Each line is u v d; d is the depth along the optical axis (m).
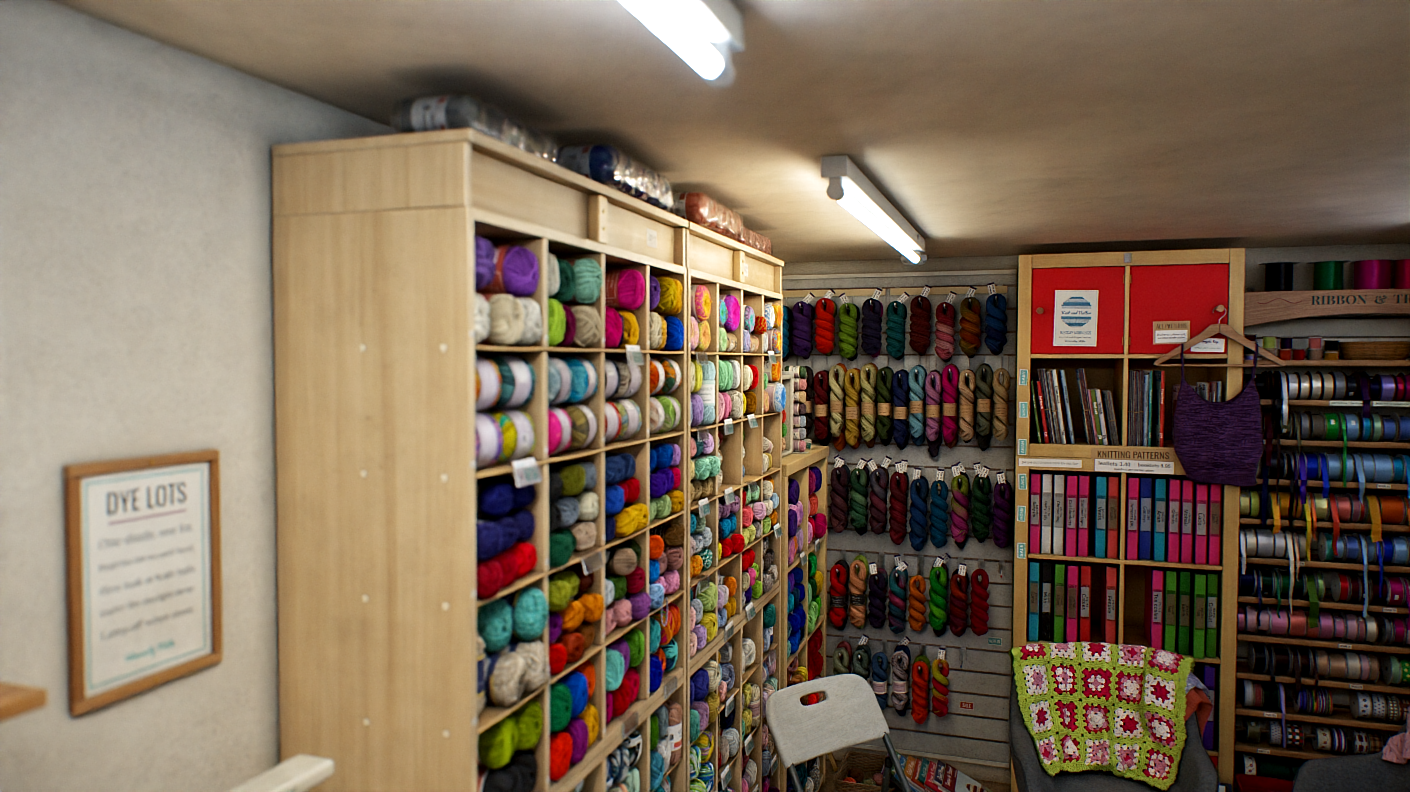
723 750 2.782
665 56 1.415
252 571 1.534
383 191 1.481
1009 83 1.549
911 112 1.731
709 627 2.589
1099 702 3.295
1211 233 3.354
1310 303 3.518
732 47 1.236
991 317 3.932
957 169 2.245
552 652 1.726
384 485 1.499
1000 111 1.722
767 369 3.245
